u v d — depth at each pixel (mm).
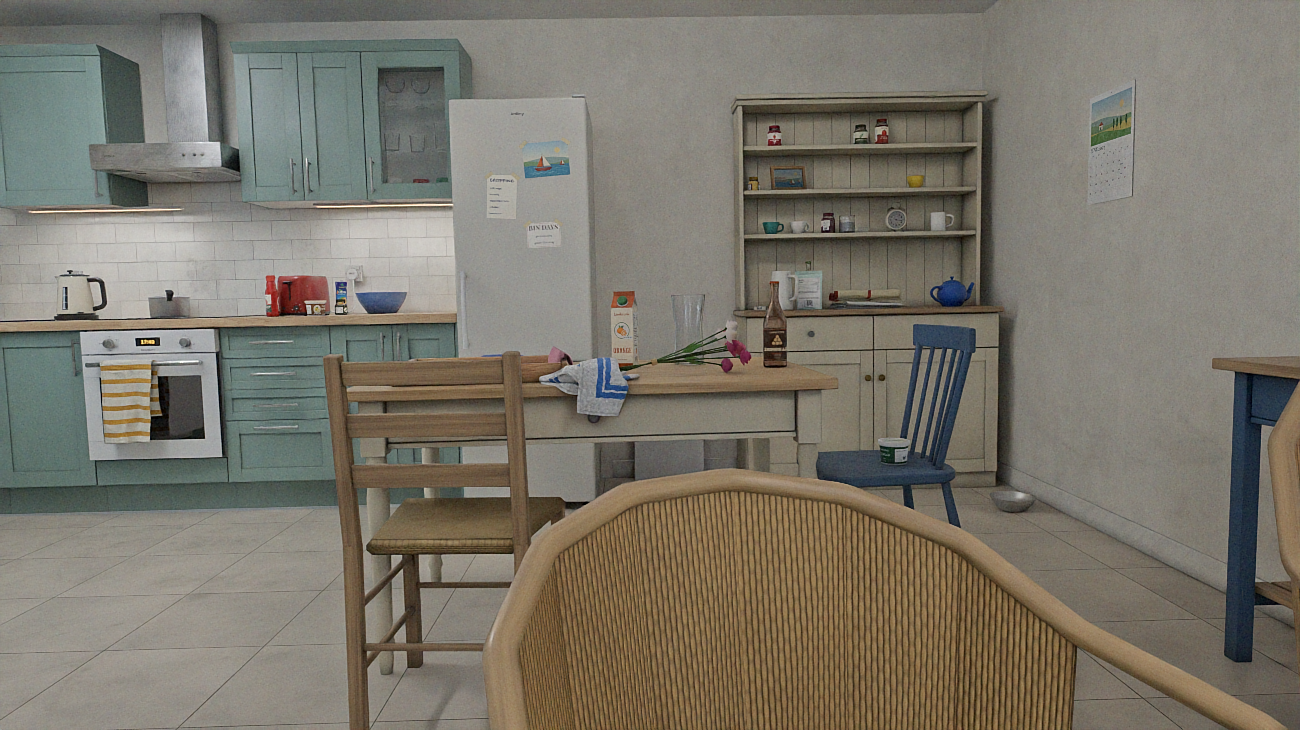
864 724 935
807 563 942
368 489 2118
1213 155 2635
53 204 3966
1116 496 3210
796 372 2295
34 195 3961
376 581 2132
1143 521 3042
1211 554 2685
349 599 1782
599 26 4277
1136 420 3071
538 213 3678
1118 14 3127
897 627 925
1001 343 4184
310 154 3974
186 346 3738
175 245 4311
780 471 4033
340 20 4227
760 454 2821
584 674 797
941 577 911
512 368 1682
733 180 4357
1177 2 2791
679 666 893
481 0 3986
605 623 827
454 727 1888
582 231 3689
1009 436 4118
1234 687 2001
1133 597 2594
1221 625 2367
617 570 848
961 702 900
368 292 4052
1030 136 3834
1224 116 2582
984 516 3557
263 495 3917
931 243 4376
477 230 3678
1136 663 759
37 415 3806
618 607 844
